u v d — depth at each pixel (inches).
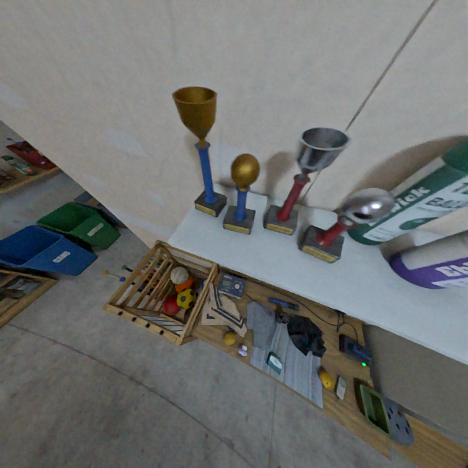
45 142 28.24
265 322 39.64
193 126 9.46
